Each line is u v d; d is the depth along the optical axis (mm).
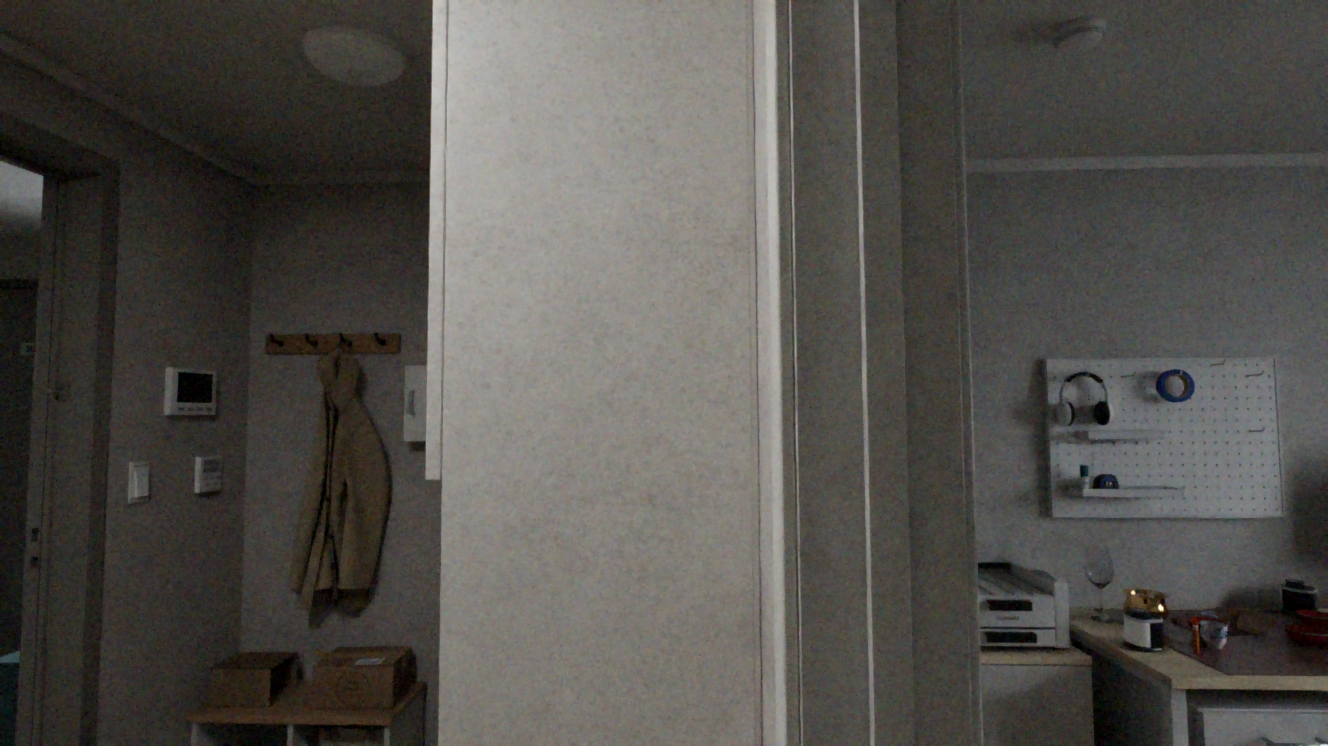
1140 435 2415
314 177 2679
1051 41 1765
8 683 2228
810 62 543
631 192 832
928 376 525
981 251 2576
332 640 2589
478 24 853
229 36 1725
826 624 517
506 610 809
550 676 802
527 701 802
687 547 805
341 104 2106
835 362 528
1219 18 1664
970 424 528
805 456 525
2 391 3614
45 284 1983
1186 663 1903
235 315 2587
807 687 515
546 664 803
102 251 1989
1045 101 2106
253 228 2696
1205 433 2479
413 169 2668
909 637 503
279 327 2668
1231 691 1943
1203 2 1599
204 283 2422
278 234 2690
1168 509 2469
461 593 812
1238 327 2522
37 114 1803
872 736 503
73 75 1888
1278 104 2134
